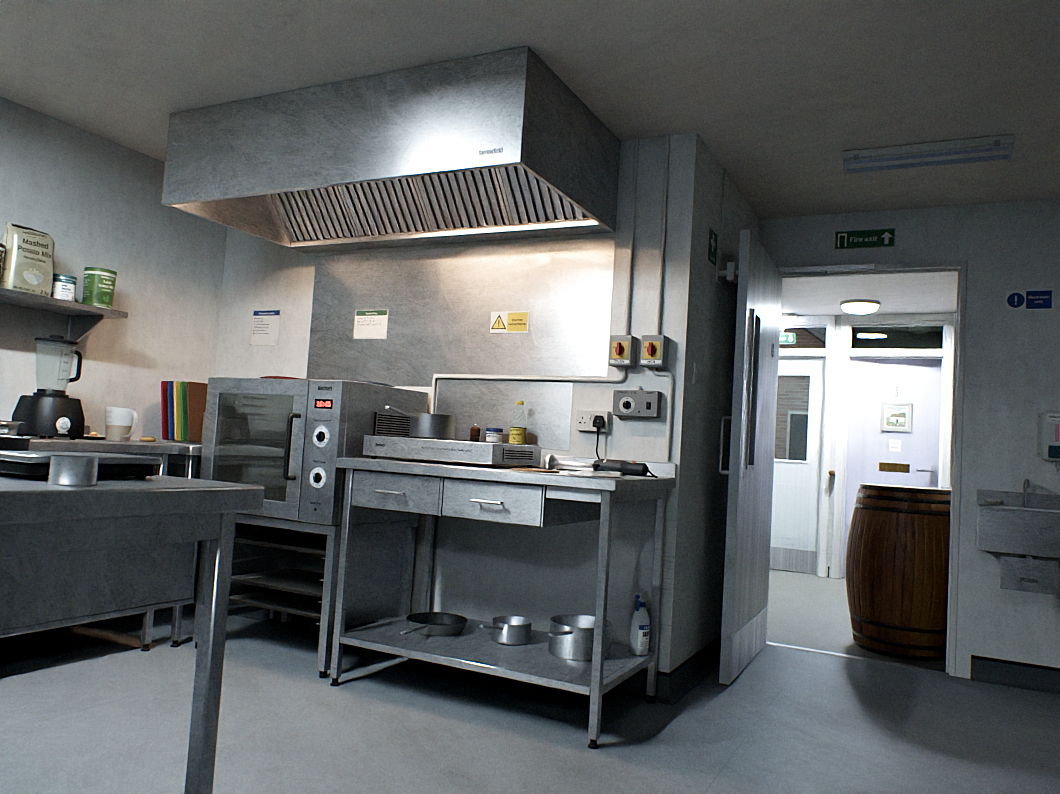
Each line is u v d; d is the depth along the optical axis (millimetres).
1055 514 3564
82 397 3876
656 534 3279
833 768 2659
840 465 7212
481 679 3415
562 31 2664
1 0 2691
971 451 4019
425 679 3365
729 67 2838
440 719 2892
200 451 3670
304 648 3731
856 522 4527
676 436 3343
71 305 3535
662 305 3417
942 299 6417
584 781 2429
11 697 2843
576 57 2835
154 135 3862
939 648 4249
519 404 3581
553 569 3540
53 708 2761
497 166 2799
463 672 3502
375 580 3628
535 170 2842
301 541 3840
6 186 3537
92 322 3735
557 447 3579
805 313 7377
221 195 3377
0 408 3540
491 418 3741
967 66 2727
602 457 3481
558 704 3146
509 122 2773
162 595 1225
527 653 3106
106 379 3984
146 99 3438
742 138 3456
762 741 2873
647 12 2517
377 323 4081
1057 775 2722
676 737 2859
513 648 3170
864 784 2541
